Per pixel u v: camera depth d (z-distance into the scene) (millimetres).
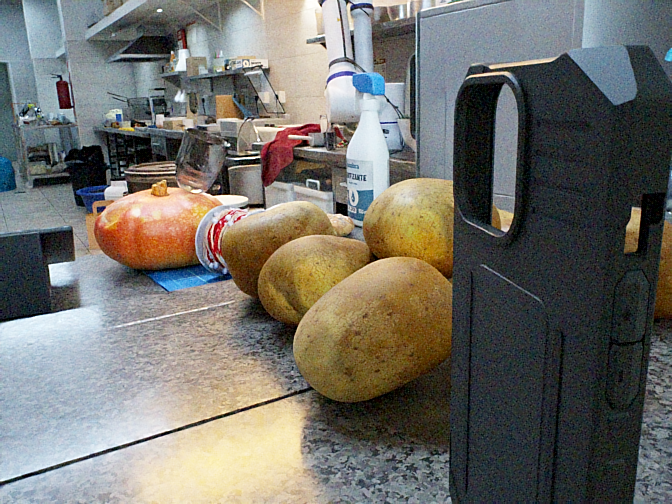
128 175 3487
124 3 6009
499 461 165
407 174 2315
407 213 326
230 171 3749
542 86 128
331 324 265
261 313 417
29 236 642
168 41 6747
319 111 4046
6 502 227
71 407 297
